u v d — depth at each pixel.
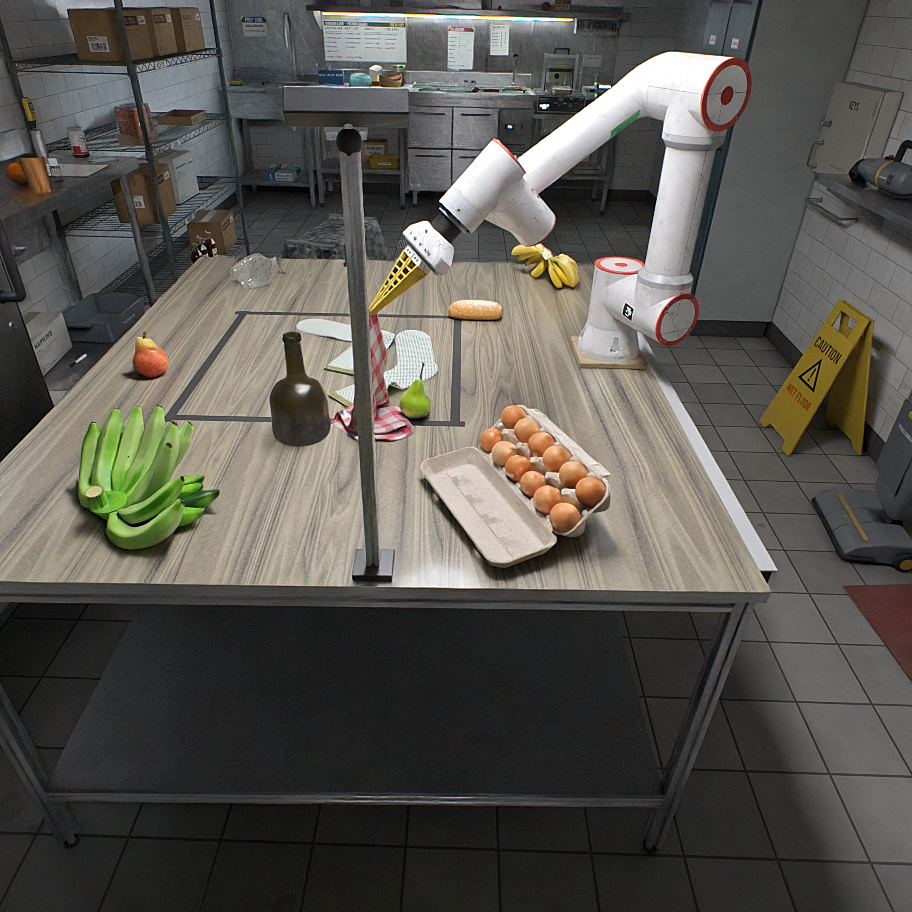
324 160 5.936
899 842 1.488
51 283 3.269
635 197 6.248
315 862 1.428
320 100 0.664
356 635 1.647
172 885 1.385
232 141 4.144
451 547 1.070
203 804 1.524
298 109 0.662
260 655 1.591
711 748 1.666
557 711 1.483
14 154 2.936
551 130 5.467
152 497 1.041
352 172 0.705
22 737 1.252
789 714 1.751
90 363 2.833
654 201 6.018
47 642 1.893
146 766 1.357
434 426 1.372
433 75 5.715
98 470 1.122
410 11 5.200
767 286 3.567
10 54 2.862
